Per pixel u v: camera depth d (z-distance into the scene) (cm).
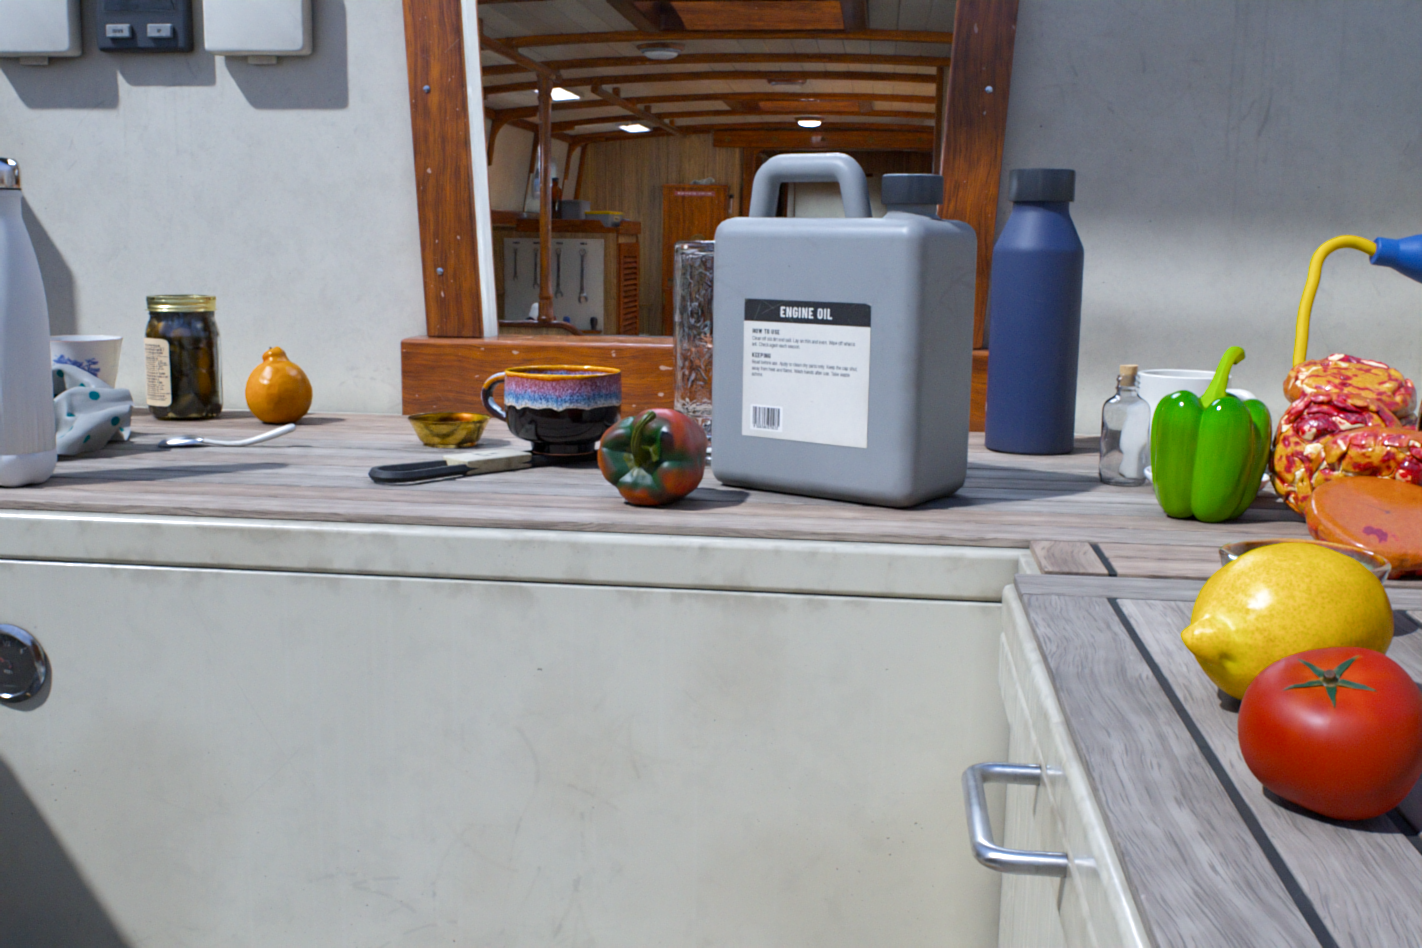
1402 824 51.6
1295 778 50.5
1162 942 42.3
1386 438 95.2
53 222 171.7
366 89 164.5
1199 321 157.4
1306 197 153.9
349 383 170.5
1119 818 51.4
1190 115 154.0
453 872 108.0
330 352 170.1
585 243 617.3
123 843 111.0
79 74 168.3
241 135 167.2
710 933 106.2
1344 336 155.8
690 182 725.1
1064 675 68.3
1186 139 154.5
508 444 140.8
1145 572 89.9
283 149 166.8
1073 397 138.8
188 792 109.6
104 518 107.0
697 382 127.3
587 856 106.4
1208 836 49.9
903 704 101.6
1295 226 154.5
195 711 108.4
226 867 110.3
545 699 104.8
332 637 106.1
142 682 108.6
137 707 109.0
